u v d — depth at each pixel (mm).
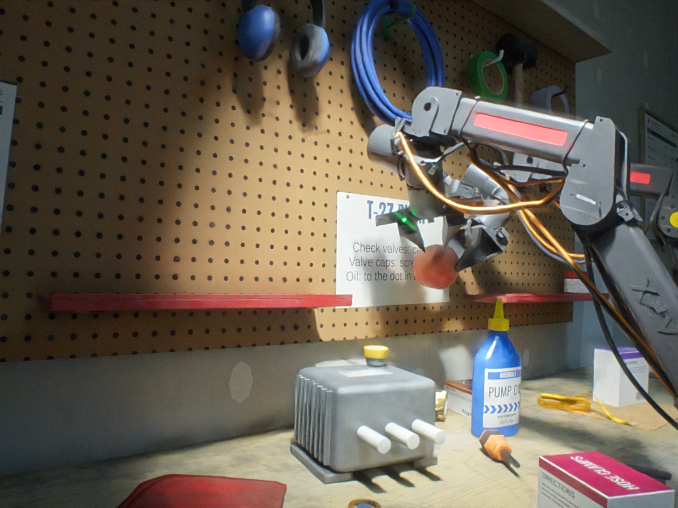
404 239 968
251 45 697
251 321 763
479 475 643
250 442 742
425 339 1041
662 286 502
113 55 638
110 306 536
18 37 569
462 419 898
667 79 1963
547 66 1313
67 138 605
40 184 586
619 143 594
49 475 585
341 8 875
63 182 602
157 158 675
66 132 604
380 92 845
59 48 598
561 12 1151
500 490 597
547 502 476
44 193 589
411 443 585
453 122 671
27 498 522
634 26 1758
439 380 1069
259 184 773
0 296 560
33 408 600
